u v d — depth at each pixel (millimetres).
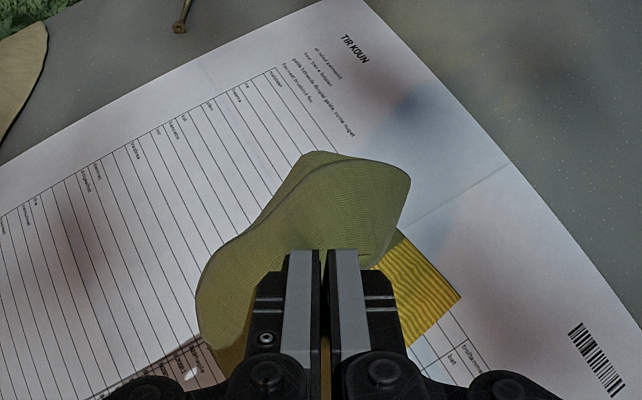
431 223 217
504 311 197
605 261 204
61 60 278
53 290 213
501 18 270
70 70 273
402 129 239
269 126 244
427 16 273
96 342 201
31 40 284
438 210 219
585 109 240
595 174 223
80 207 231
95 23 290
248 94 254
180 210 227
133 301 209
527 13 272
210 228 222
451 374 188
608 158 227
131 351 199
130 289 211
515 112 241
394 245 211
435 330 196
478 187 223
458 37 265
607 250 206
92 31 287
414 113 242
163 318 205
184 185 232
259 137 241
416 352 193
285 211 128
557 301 197
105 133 249
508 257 207
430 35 266
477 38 264
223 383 78
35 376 195
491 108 243
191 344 199
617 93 244
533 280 202
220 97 254
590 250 207
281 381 71
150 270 215
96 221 227
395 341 86
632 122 235
